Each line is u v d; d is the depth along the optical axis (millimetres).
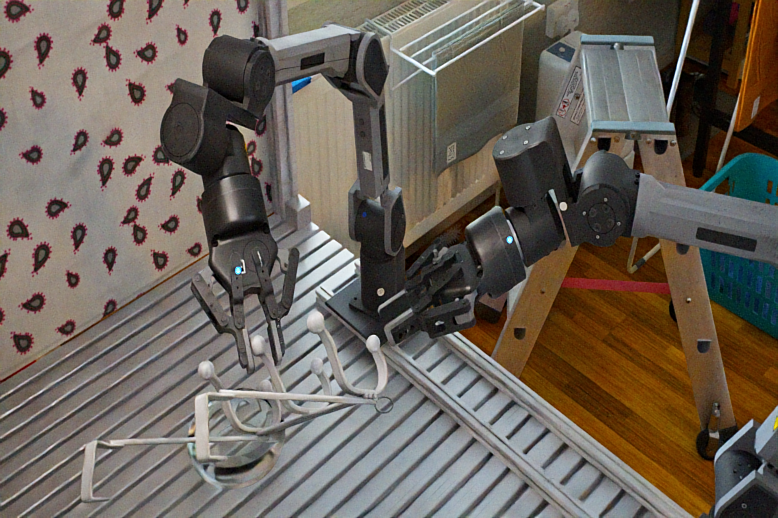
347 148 2784
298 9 2659
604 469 1437
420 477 1438
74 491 1431
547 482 1407
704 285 2508
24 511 1408
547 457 1464
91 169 1592
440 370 1598
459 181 3236
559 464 1454
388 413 1530
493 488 1439
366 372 1601
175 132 1086
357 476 1440
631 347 3027
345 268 1793
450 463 1467
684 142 3856
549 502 1401
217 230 1110
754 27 2722
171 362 1619
